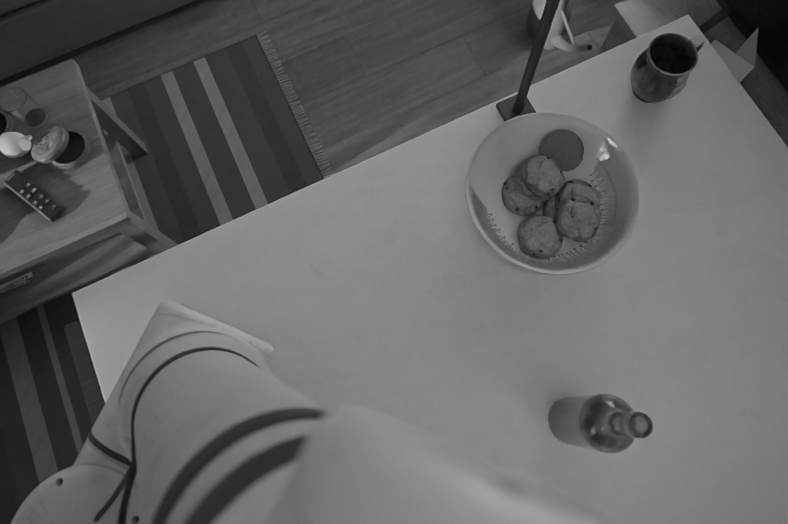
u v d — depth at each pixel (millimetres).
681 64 1014
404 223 1003
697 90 1059
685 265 965
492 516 111
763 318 936
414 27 2067
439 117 1960
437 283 970
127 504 432
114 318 971
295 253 993
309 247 996
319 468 139
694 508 859
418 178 1026
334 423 150
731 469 873
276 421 265
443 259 982
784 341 924
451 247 988
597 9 2064
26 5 1801
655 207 997
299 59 2044
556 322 945
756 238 975
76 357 957
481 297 961
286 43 2065
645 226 987
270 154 1933
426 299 963
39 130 1476
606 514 186
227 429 273
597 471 878
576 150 964
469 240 990
